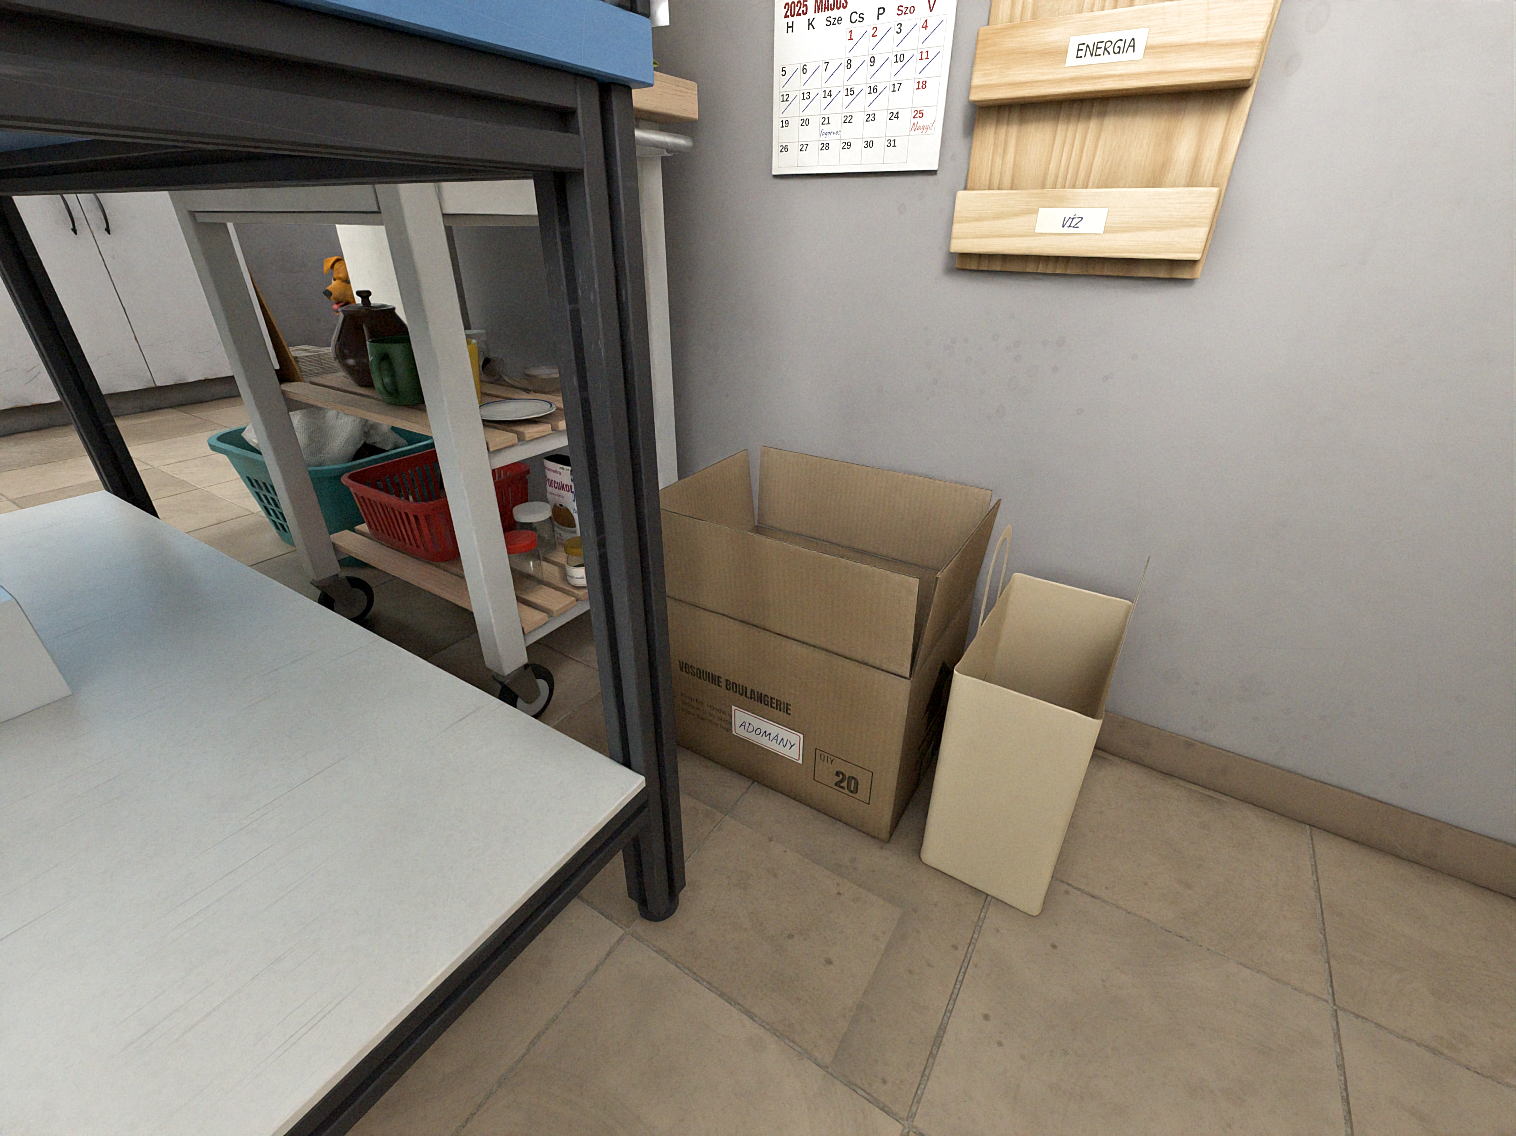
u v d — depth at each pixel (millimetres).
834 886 789
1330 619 779
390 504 1105
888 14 770
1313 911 766
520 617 981
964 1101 597
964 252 780
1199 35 603
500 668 945
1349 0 588
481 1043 635
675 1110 589
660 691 614
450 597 1041
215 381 2844
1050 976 697
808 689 806
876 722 770
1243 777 898
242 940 482
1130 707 954
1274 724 858
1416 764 790
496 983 685
